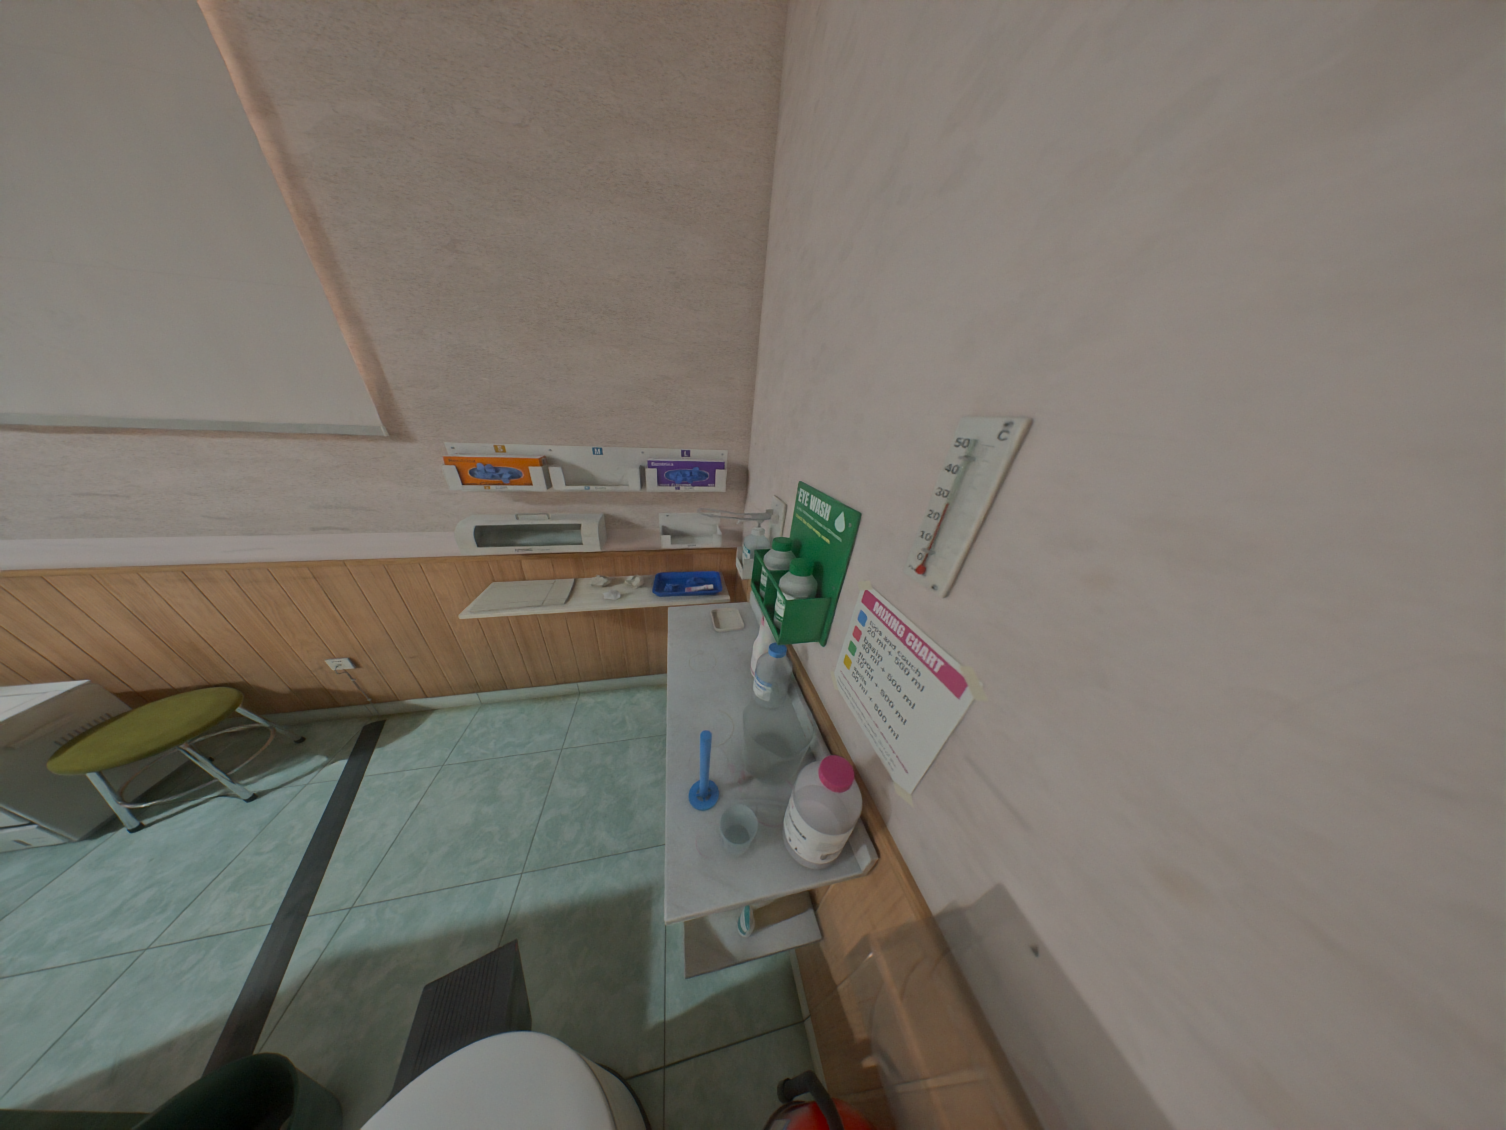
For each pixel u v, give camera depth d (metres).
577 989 0.786
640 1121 0.595
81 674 1.117
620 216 0.814
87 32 0.568
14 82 0.578
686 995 0.785
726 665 0.827
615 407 1.021
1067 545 0.231
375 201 0.732
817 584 0.621
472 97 0.687
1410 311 0.122
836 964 0.586
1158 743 0.190
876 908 0.459
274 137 0.667
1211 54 0.165
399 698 1.415
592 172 0.770
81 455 0.850
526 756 1.300
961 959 0.331
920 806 0.381
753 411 1.094
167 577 1.019
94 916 0.859
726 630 0.954
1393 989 0.129
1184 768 0.181
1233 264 0.160
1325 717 0.141
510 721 1.440
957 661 0.324
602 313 0.901
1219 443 0.166
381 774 1.213
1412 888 0.125
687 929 0.633
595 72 0.700
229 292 0.744
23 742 0.895
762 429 0.993
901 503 0.398
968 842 0.319
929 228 0.344
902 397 0.391
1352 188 0.132
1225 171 0.162
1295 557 0.147
